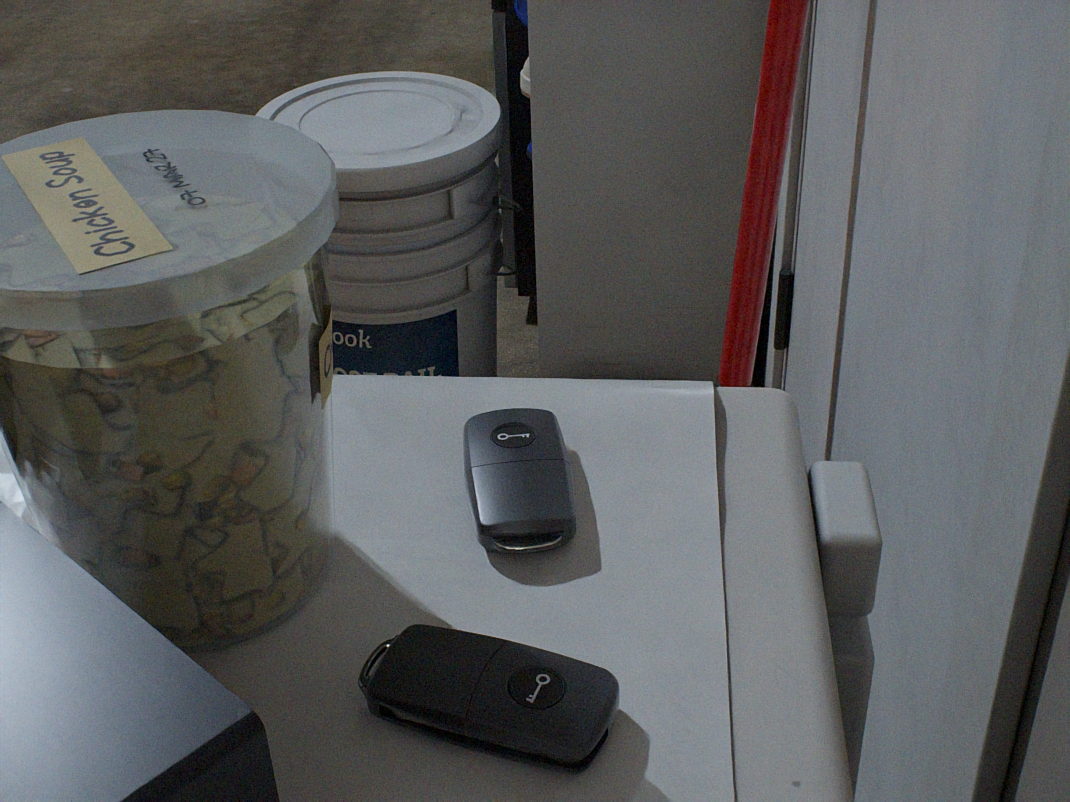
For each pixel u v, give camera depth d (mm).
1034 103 563
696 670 407
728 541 457
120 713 281
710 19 1551
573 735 370
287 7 3692
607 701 380
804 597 434
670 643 416
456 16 3577
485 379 542
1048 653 530
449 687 384
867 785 942
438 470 493
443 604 435
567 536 449
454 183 1694
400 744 388
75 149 404
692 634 419
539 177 1677
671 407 513
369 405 524
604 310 1771
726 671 406
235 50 3427
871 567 470
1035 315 509
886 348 899
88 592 313
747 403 523
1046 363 494
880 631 902
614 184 1673
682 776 374
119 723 279
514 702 378
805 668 408
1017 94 589
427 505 476
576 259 1734
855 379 1030
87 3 3788
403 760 383
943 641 714
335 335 1796
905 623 817
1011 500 538
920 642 772
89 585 315
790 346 1498
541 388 530
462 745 379
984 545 579
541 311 1780
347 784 377
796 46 1024
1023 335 525
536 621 427
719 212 1680
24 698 286
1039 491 502
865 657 495
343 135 1731
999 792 588
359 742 389
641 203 1683
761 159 1074
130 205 371
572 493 460
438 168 1656
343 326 1780
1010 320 594
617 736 387
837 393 1125
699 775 374
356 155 1679
